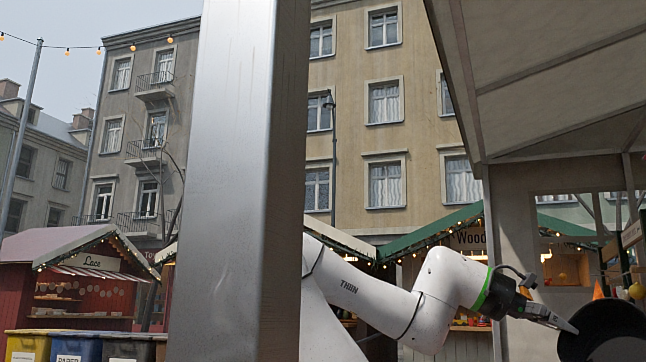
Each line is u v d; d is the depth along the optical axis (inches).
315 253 39.02
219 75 9.33
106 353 149.85
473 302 40.51
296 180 9.56
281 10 9.50
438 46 79.45
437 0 75.87
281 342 8.41
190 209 8.74
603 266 122.60
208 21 9.81
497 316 40.42
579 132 144.52
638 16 94.81
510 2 80.35
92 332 157.23
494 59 96.62
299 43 10.26
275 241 8.49
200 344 7.96
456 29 79.68
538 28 89.45
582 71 110.77
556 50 99.58
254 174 8.46
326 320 31.26
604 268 122.40
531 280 41.35
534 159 142.95
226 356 7.74
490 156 147.83
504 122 127.61
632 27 98.46
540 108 124.13
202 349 7.92
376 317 39.38
